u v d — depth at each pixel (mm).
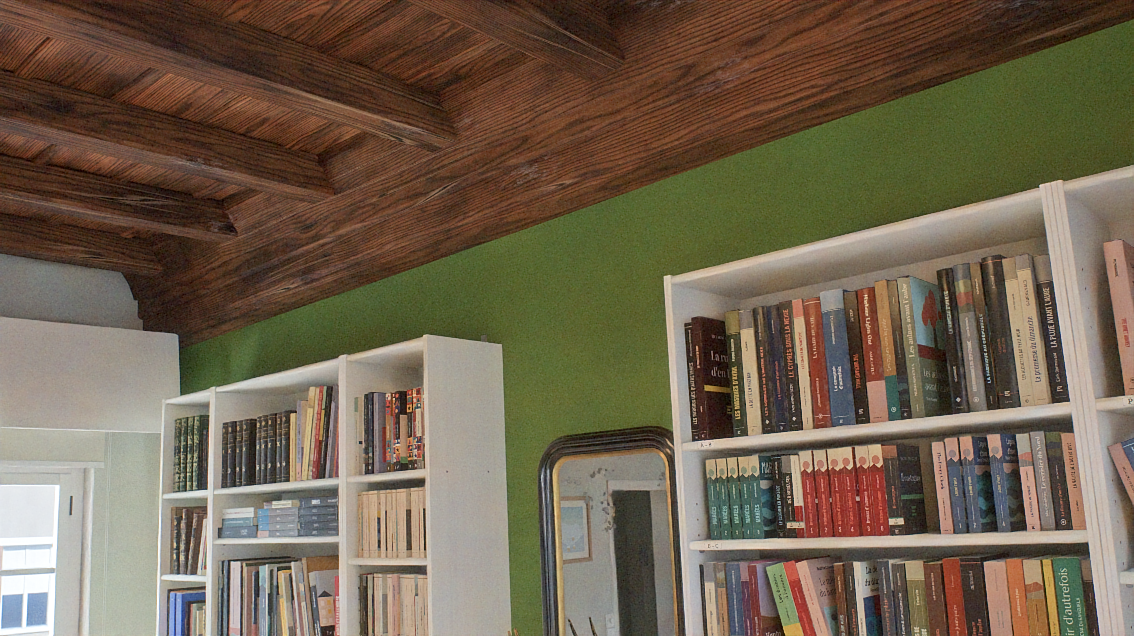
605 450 2477
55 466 3853
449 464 2618
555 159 2586
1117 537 1472
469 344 2742
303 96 2442
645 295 2493
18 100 2479
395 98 2621
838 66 2039
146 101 2709
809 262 1958
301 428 3055
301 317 3598
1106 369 1578
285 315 3677
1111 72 1785
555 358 2685
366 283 3324
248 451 3279
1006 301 1635
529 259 2800
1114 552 1449
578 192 2582
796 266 1986
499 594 2671
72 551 3945
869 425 1750
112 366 3800
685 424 2046
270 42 2353
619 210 2586
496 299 2877
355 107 2527
